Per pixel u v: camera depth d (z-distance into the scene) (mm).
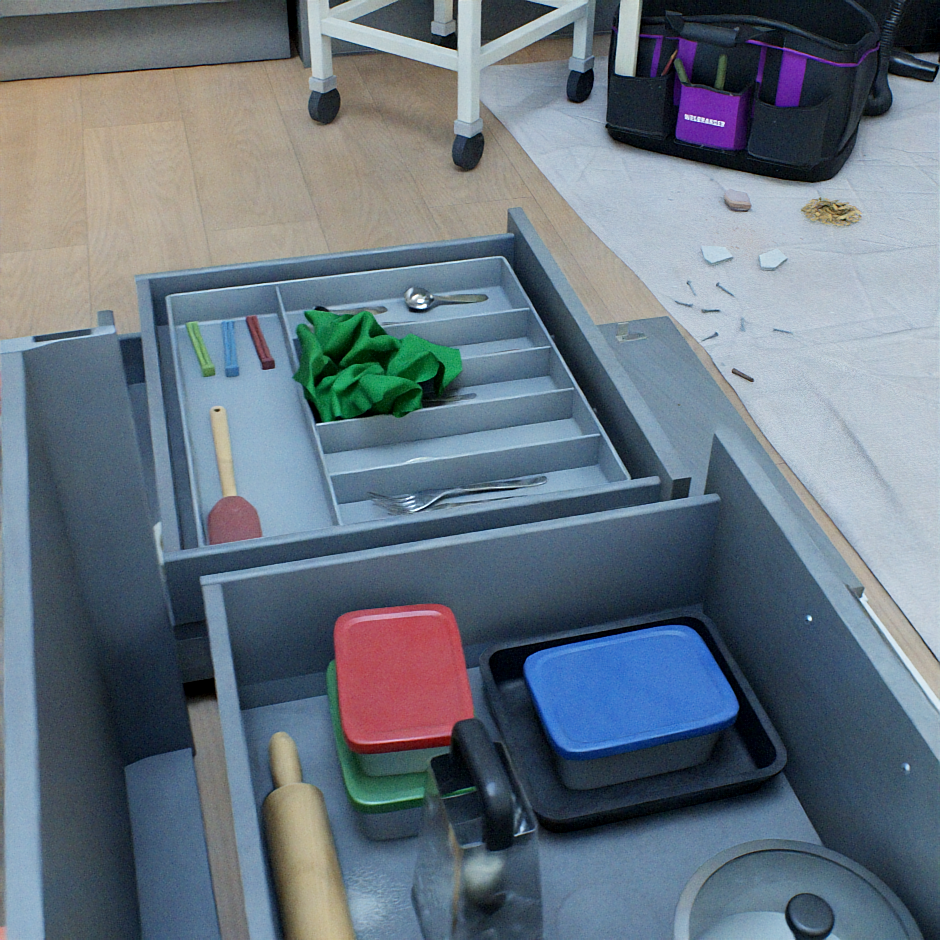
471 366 1496
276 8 2660
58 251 2055
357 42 2305
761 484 1142
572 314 1484
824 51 2127
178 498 1350
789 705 1132
